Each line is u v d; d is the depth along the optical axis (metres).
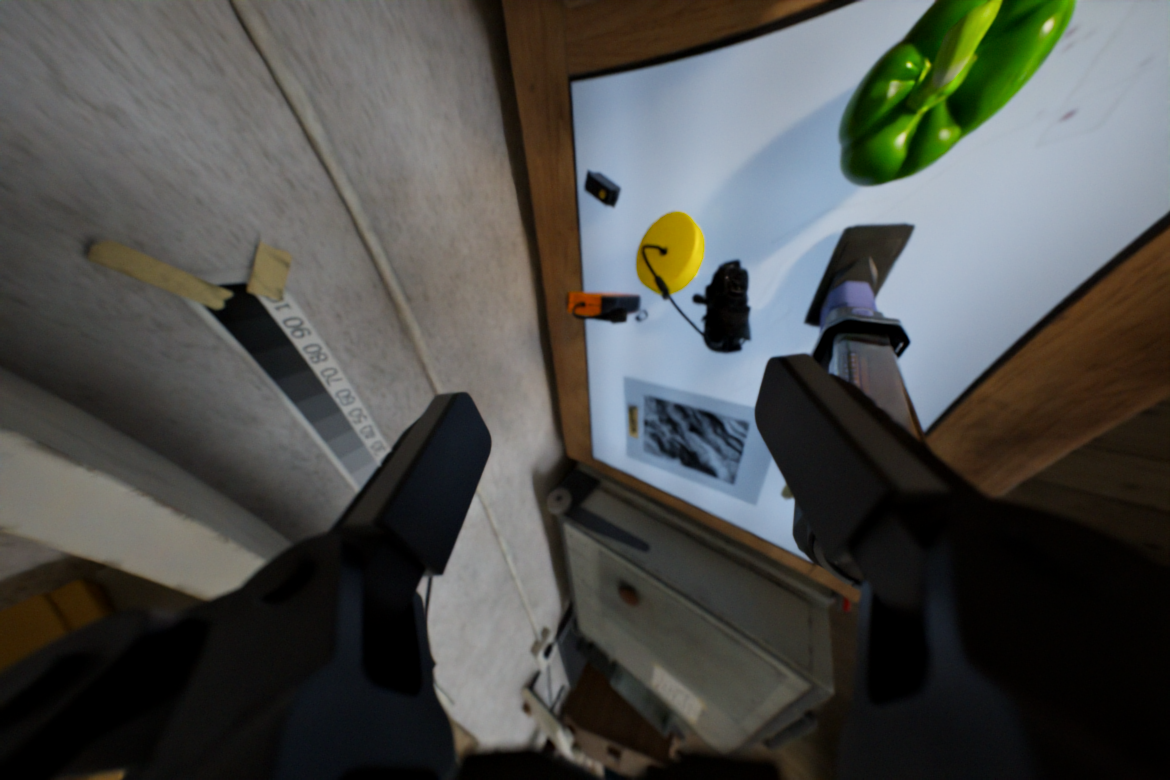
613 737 1.666
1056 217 0.278
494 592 0.831
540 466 0.851
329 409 0.387
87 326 0.270
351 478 0.432
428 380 0.486
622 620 0.921
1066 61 0.252
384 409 0.442
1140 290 0.282
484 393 0.595
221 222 0.297
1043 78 0.257
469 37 0.422
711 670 0.749
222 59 0.286
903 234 0.296
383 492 0.056
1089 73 0.251
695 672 0.809
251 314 0.319
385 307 0.408
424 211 0.418
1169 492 0.996
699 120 0.345
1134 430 0.956
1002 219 0.287
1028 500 1.123
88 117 0.256
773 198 0.343
